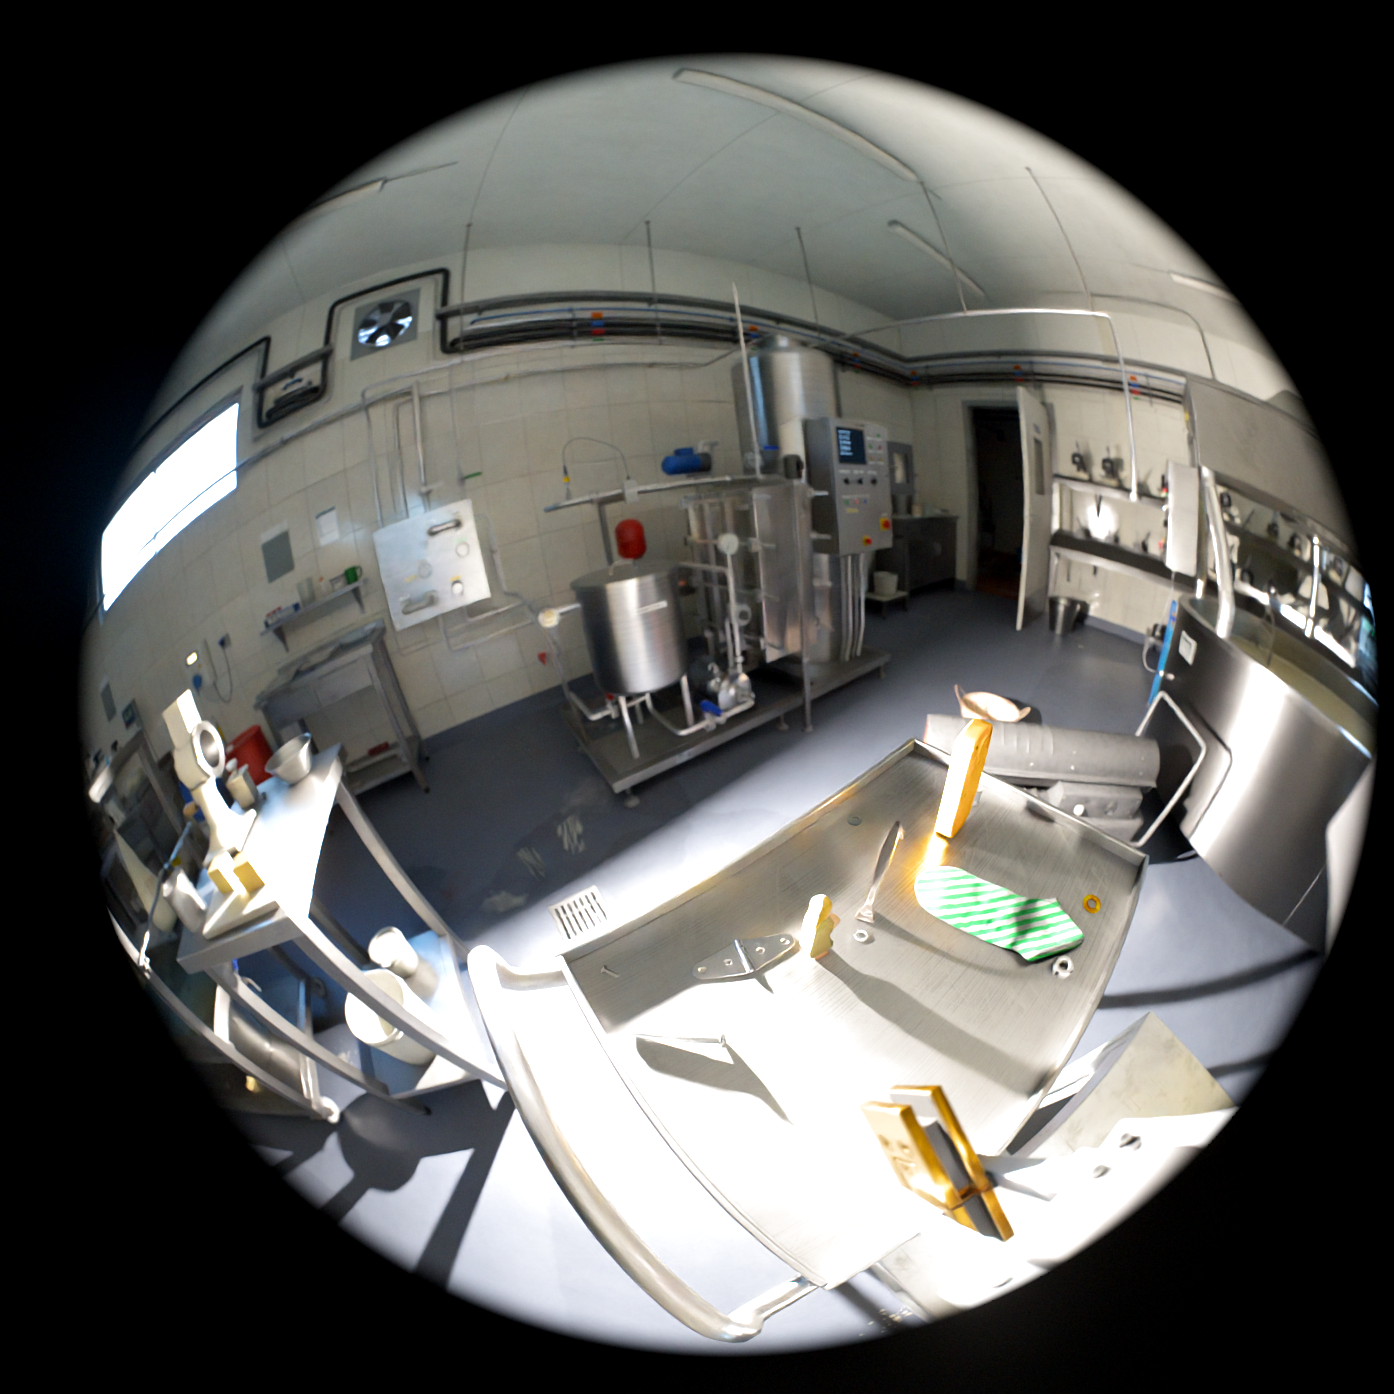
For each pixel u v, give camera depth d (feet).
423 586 6.157
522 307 5.203
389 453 5.143
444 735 7.774
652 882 4.637
